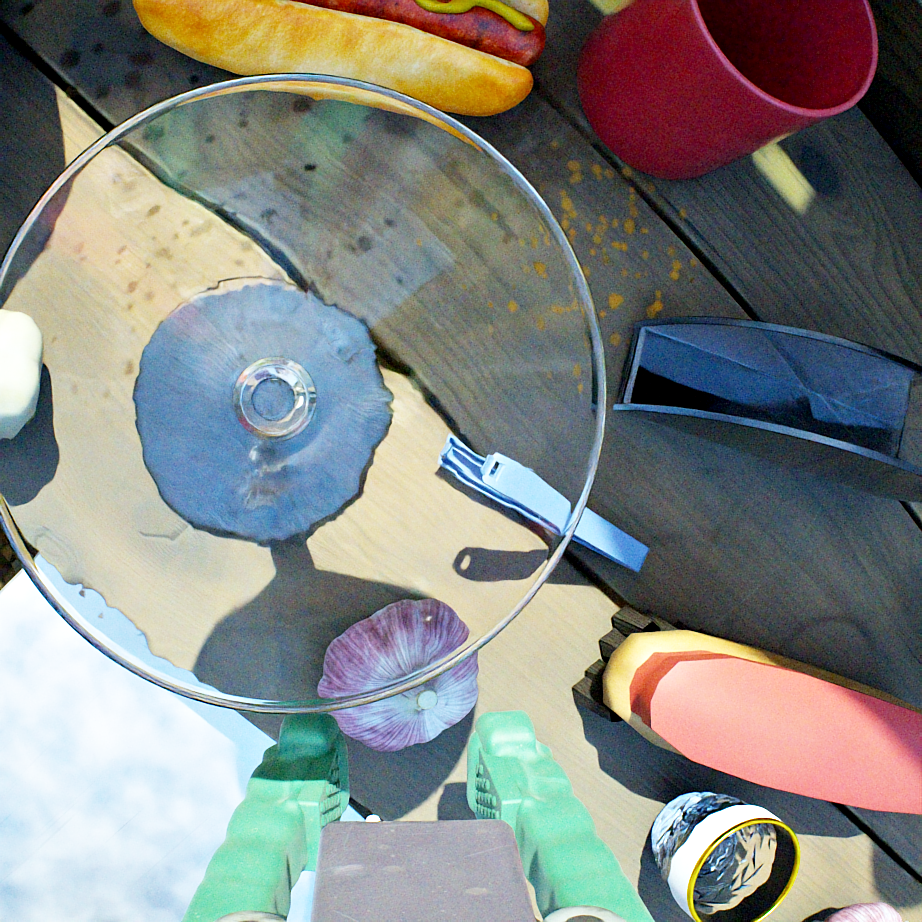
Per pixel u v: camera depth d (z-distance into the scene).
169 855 0.412
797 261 0.371
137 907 0.408
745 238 0.363
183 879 0.414
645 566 0.356
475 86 0.286
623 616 0.345
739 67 0.346
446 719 0.298
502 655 0.341
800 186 0.370
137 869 0.407
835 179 0.376
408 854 0.124
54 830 0.395
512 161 0.332
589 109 0.332
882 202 0.384
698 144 0.302
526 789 0.209
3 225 0.281
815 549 0.380
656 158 0.327
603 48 0.308
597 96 0.322
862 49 0.271
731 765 0.300
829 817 0.394
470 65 0.279
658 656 0.309
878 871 0.408
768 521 0.372
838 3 0.275
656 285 0.352
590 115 0.334
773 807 0.383
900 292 0.389
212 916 0.152
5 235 0.281
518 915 0.109
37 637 0.390
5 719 0.386
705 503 0.363
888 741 0.319
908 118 0.369
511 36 0.283
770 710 0.301
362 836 0.128
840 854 0.399
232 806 0.421
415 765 0.334
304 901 0.433
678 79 0.272
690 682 0.291
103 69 0.287
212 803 0.418
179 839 0.413
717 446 0.363
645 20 0.273
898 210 0.387
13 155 0.280
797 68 0.311
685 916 0.374
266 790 0.205
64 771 0.396
